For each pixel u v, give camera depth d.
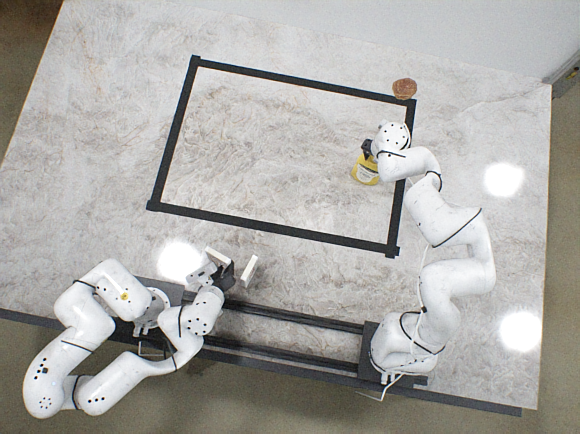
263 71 1.837
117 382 1.207
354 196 1.733
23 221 1.627
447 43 1.829
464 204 1.755
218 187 1.706
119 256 1.619
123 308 1.244
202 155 1.733
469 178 1.783
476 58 1.879
